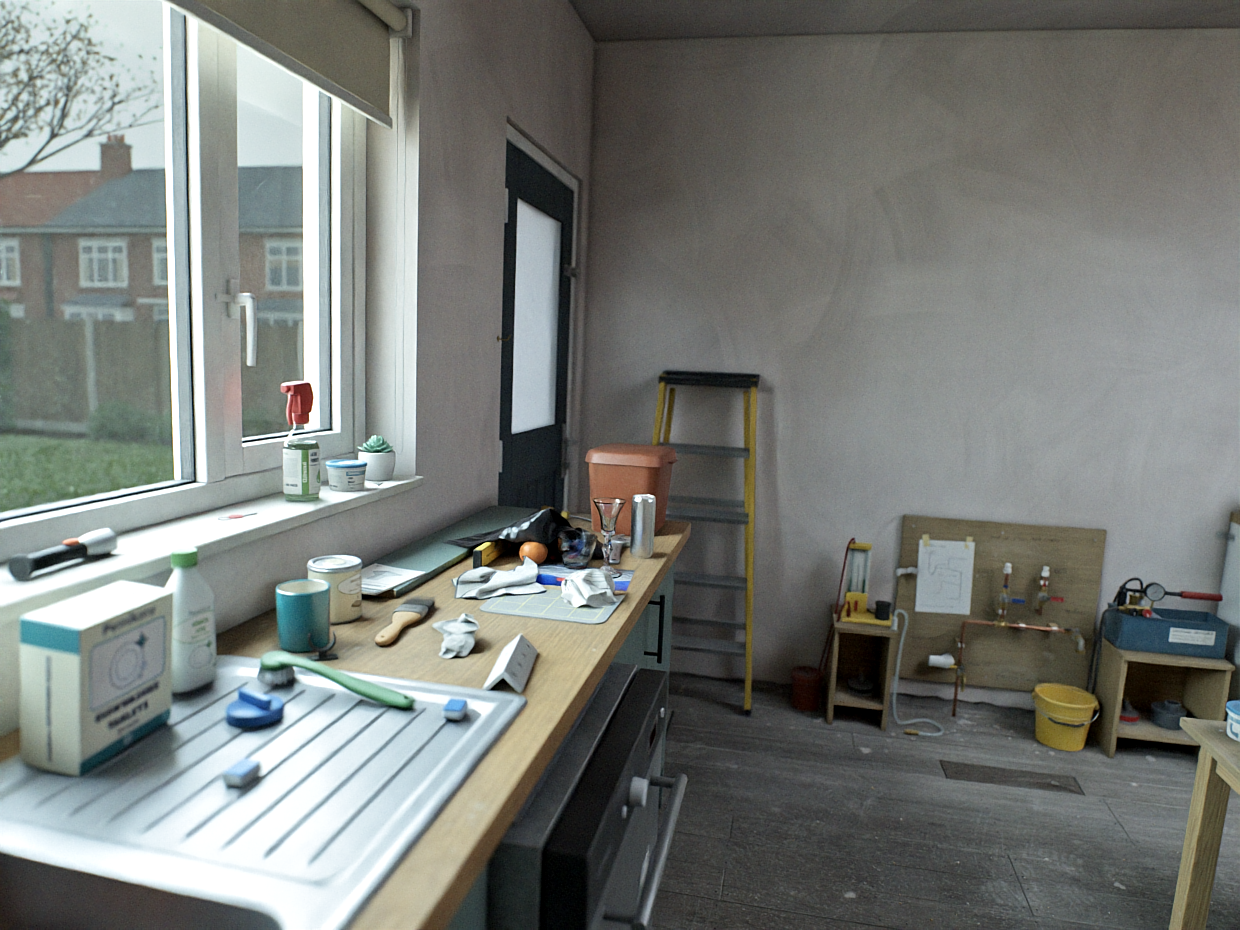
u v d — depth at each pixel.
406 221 1.911
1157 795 2.702
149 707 0.970
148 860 0.729
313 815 0.827
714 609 3.506
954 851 2.351
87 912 0.719
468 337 2.252
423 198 1.925
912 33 3.054
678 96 3.260
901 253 3.165
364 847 0.778
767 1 2.849
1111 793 2.708
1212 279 2.952
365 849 0.769
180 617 1.065
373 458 1.859
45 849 0.735
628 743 1.208
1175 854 2.363
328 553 1.632
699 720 3.158
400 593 1.564
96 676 0.875
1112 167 2.973
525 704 1.104
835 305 3.241
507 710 1.078
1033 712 3.299
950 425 3.210
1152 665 3.140
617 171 3.349
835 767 2.827
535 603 1.548
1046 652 3.227
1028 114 3.008
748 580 3.200
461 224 2.150
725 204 3.278
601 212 3.385
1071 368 3.092
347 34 1.659
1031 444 3.157
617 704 1.343
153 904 0.703
